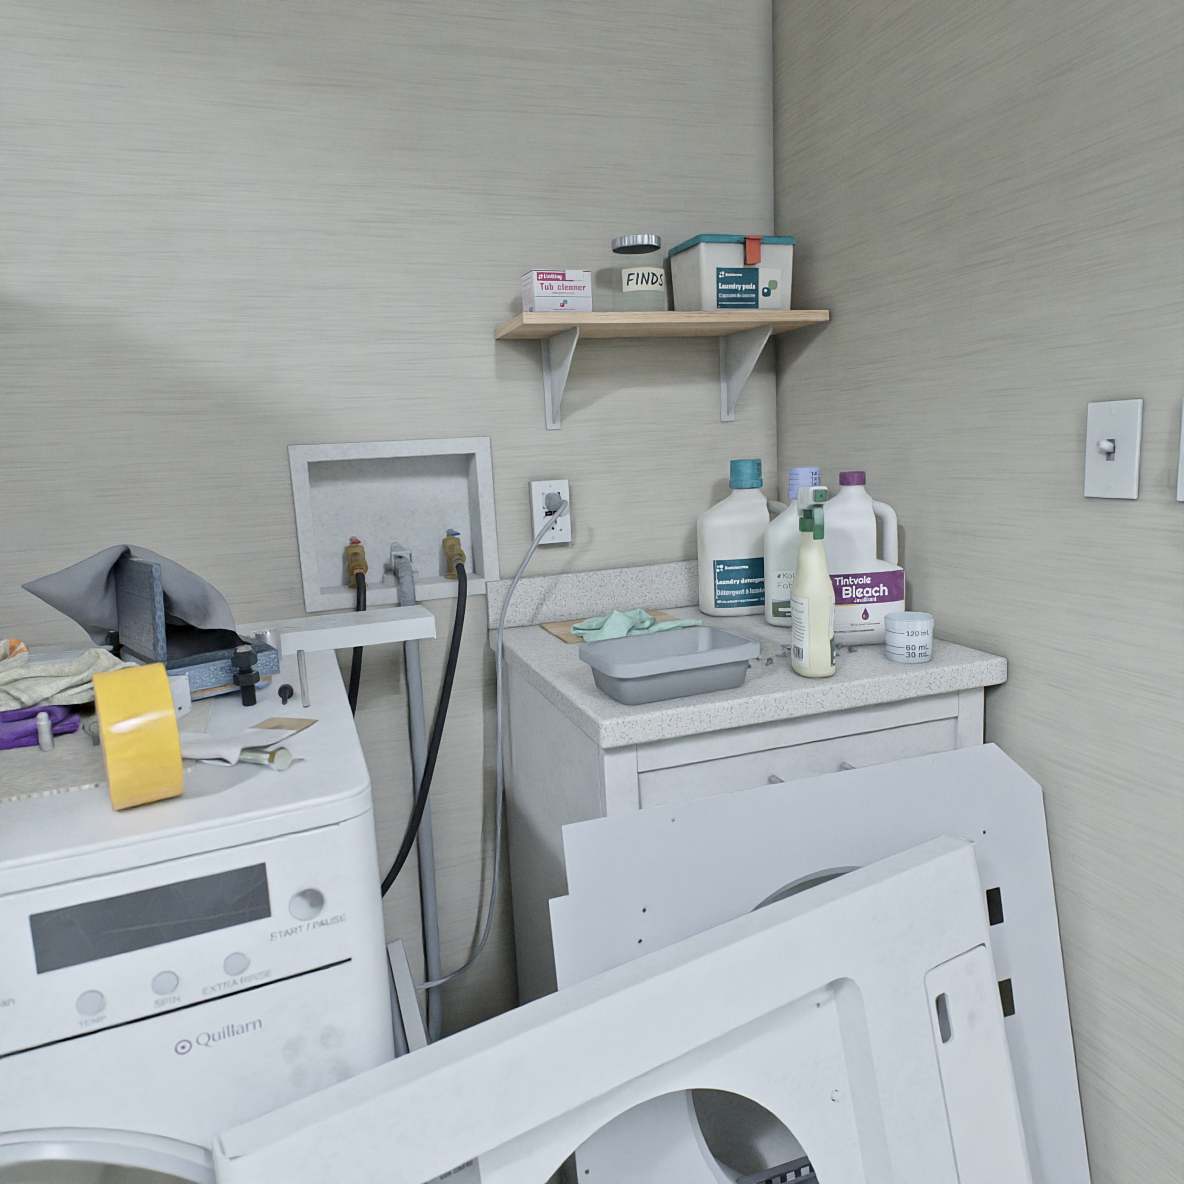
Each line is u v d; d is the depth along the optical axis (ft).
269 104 4.660
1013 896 3.904
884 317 4.750
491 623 5.365
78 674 3.163
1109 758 3.708
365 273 4.919
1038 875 3.950
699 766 3.820
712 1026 2.796
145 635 3.341
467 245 5.076
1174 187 3.222
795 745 3.965
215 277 4.685
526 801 5.048
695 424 5.685
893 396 4.743
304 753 2.739
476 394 5.206
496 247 5.129
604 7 5.146
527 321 4.588
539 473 5.395
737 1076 2.999
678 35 5.307
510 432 5.302
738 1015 2.849
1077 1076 4.061
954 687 4.072
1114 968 3.804
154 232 4.570
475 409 5.216
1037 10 3.693
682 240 5.488
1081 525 3.716
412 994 4.020
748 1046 3.032
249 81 4.617
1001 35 3.872
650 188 5.378
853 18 4.768
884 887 3.212
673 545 5.751
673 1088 2.873
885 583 4.463
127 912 2.216
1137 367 3.414
